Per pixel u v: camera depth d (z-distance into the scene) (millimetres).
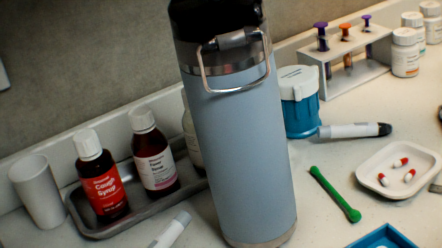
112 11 620
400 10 863
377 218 510
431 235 474
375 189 526
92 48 625
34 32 577
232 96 400
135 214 547
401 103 692
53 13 581
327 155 619
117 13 625
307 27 794
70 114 642
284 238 491
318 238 501
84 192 616
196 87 405
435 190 524
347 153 615
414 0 873
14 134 610
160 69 688
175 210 578
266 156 437
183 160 660
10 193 613
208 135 428
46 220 572
